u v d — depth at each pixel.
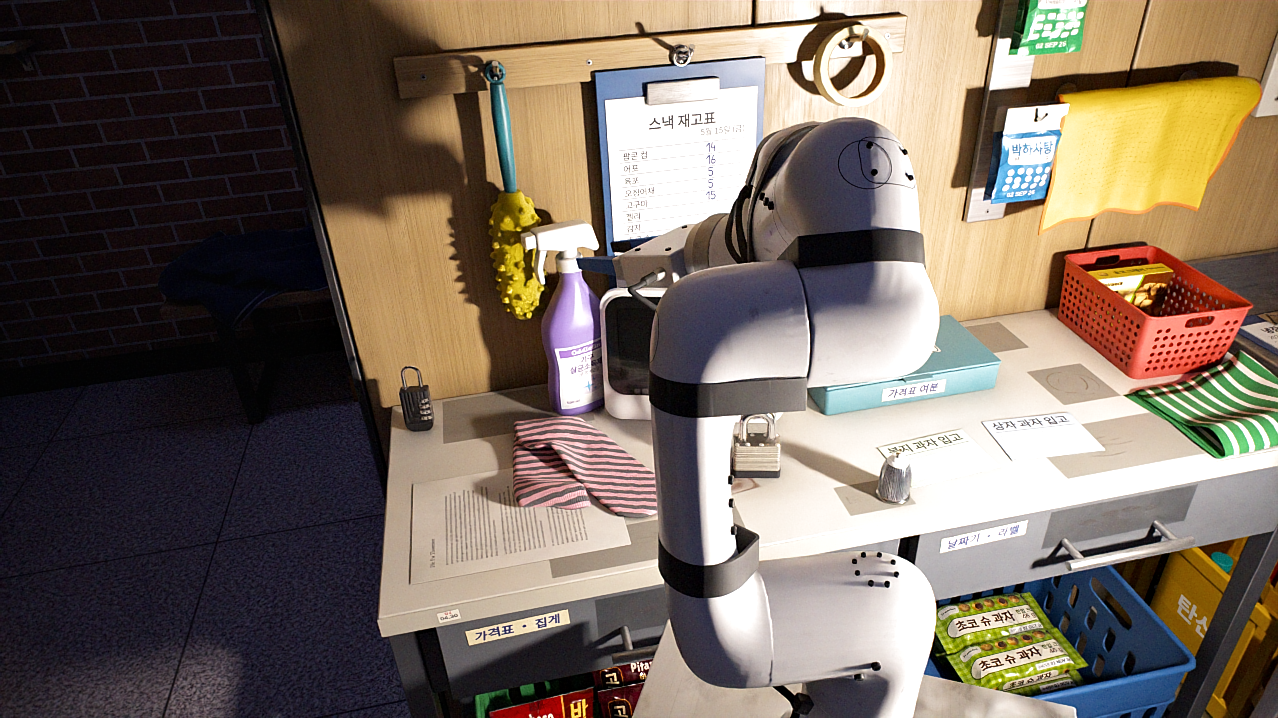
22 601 2.056
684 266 0.796
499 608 0.883
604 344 1.088
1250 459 1.024
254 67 2.511
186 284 2.425
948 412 1.117
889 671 0.543
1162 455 1.025
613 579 0.897
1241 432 1.018
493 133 1.022
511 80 0.982
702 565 0.509
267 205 2.721
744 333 0.481
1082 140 1.111
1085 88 1.162
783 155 0.636
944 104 1.129
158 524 2.275
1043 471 1.009
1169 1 1.123
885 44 1.021
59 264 2.676
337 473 2.431
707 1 0.997
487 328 1.153
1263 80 1.211
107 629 1.971
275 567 2.121
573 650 0.951
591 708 1.351
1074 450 1.037
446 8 0.942
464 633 0.901
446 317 1.132
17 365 2.811
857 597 0.534
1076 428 1.075
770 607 0.530
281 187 2.702
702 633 0.521
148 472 2.470
